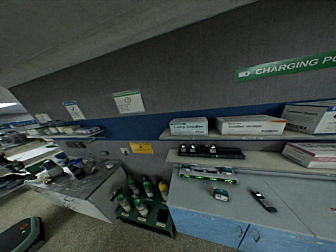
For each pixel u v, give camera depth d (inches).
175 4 18.50
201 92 26.72
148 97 31.29
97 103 37.72
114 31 23.13
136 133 40.46
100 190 40.01
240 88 24.10
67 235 44.63
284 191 27.73
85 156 61.23
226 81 24.11
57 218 52.51
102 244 40.20
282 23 17.75
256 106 25.14
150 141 40.73
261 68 21.25
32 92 43.91
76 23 20.65
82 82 34.69
